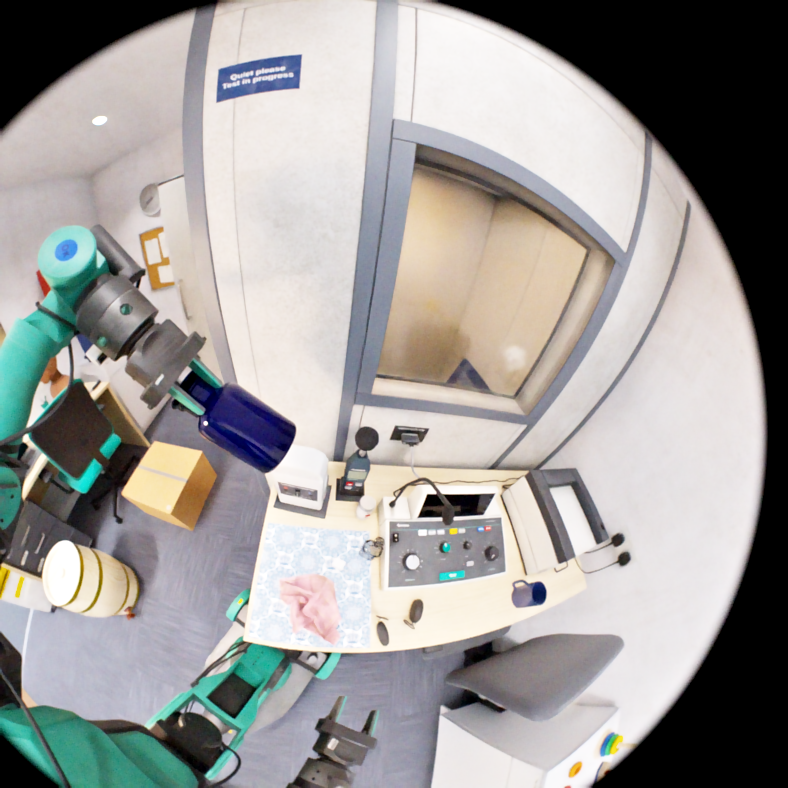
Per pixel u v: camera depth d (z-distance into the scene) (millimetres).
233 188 232
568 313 361
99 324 146
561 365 420
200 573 1054
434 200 823
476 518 560
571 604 426
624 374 361
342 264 344
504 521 626
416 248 1083
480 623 407
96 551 737
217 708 218
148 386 209
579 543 395
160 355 216
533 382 543
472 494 523
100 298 135
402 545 530
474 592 474
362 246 313
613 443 424
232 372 542
